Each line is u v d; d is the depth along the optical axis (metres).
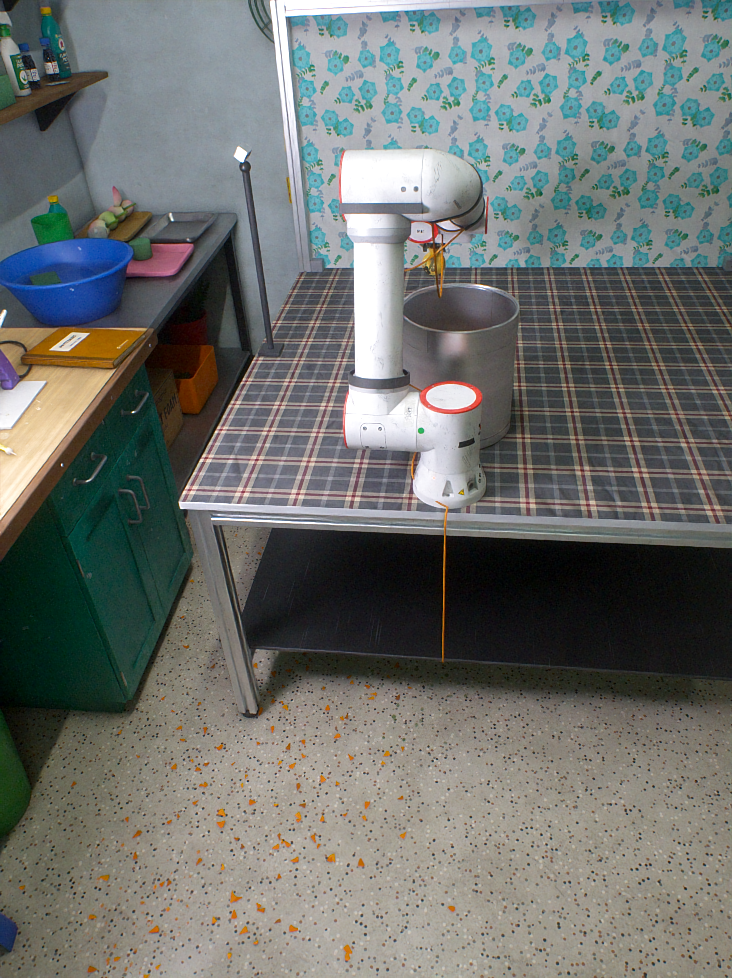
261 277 1.917
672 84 2.083
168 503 2.207
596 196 2.288
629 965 1.477
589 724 1.918
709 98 2.092
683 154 2.187
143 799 1.815
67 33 2.661
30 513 1.385
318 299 2.326
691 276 2.319
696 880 1.599
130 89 2.752
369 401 1.386
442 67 2.130
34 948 1.559
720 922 1.531
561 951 1.503
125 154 2.897
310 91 2.212
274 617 1.952
